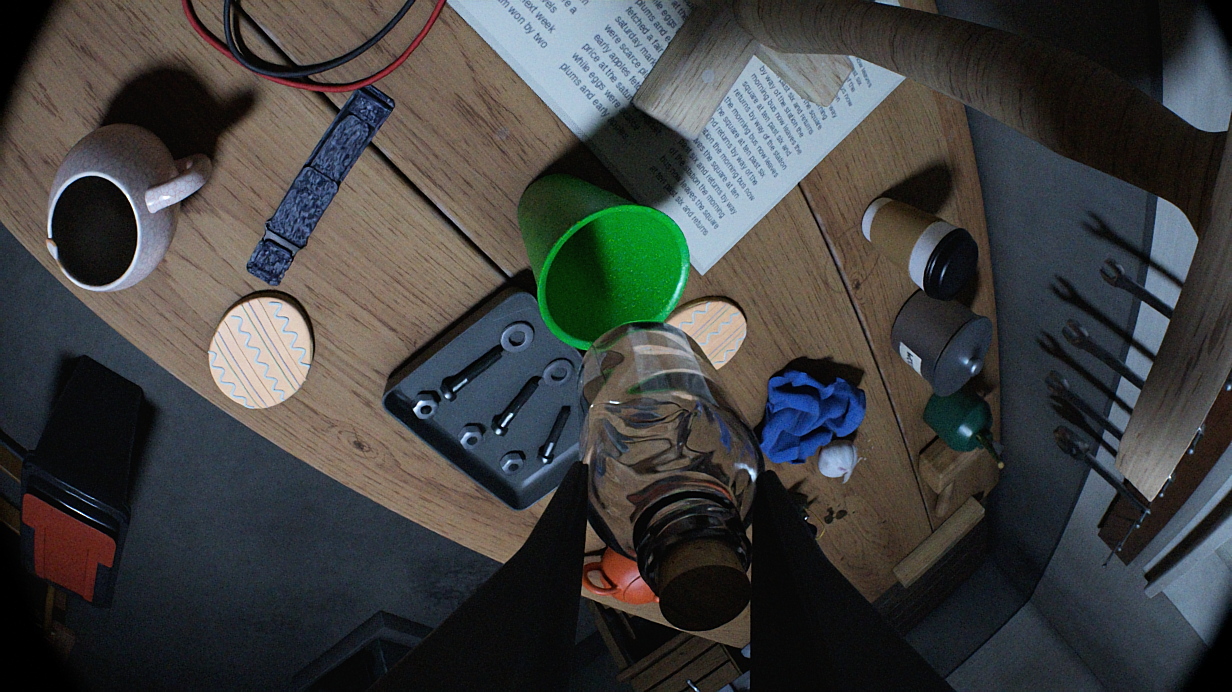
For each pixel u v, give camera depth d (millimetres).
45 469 657
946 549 1122
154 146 215
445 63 315
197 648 1600
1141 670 868
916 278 471
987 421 721
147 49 222
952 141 527
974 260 460
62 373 960
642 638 2405
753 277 506
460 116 337
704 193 436
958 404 741
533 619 77
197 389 342
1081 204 443
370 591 1797
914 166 521
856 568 1027
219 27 240
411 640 1906
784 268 516
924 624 1837
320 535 1581
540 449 502
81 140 185
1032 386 790
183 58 238
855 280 567
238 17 243
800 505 740
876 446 776
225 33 237
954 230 443
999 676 1549
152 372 1103
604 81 359
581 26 333
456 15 302
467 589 1990
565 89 352
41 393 939
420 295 388
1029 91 175
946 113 503
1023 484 1086
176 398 1167
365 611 1843
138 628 1427
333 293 359
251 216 308
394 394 412
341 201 331
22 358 871
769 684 91
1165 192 138
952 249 436
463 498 502
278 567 1574
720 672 1880
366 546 1681
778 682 87
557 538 95
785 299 538
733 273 494
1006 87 184
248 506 1416
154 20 215
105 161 186
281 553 1552
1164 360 91
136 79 227
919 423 805
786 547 94
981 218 616
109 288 210
